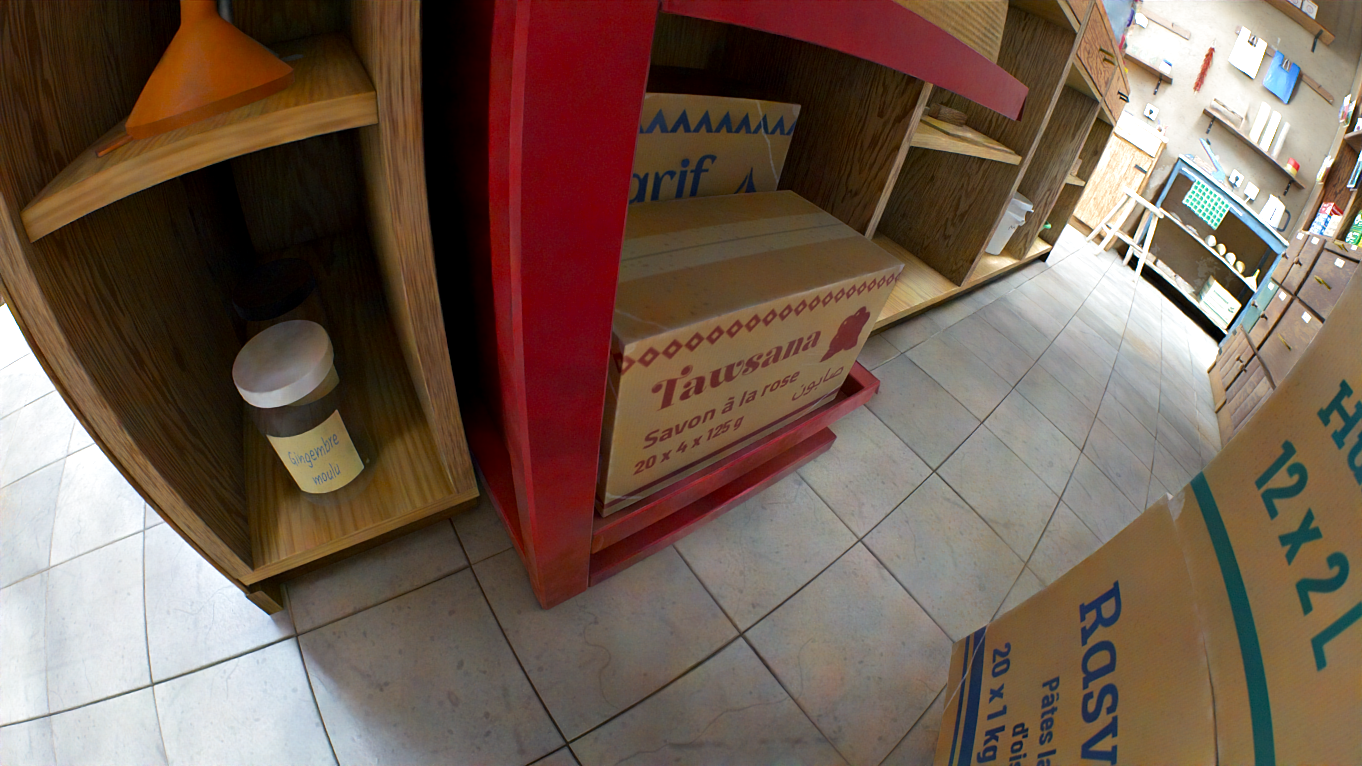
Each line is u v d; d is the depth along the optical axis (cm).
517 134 13.7
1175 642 17.1
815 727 37.9
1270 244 130.8
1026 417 78.8
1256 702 8.8
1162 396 102.9
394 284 32.8
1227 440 89.8
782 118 47.6
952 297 106.2
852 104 48.4
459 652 37.8
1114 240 230.4
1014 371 89.9
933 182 91.2
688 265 35.7
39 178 8.9
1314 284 59.5
